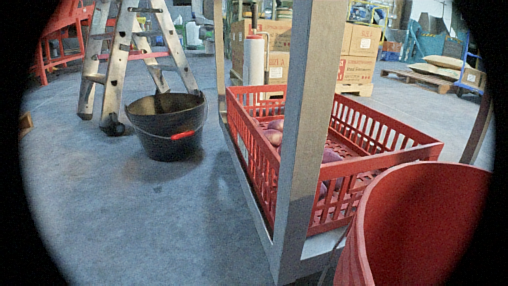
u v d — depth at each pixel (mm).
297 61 186
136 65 3707
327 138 803
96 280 413
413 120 1419
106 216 592
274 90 887
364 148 709
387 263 308
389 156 374
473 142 377
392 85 2564
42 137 1042
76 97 1789
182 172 814
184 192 711
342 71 1785
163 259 485
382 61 5880
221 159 906
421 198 253
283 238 273
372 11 5967
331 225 415
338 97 765
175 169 830
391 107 1683
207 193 710
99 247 494
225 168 846
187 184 750
